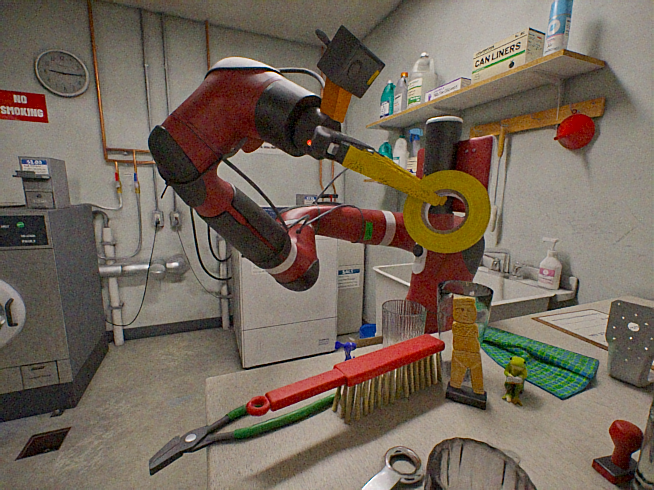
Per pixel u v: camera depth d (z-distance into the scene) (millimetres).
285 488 325
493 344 638
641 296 982
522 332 705
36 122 2048
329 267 2180
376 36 2316
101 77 2135
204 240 2574
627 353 507
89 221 2076
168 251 2485
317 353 2267
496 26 1400
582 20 1091
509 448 381
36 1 1948
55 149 2109
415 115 1731
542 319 770
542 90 1229
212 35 2341
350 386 404
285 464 353
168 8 2132
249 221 509
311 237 771
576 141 1092
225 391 479
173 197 2432
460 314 453
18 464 1357
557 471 351
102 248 2311
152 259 2452
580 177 1122
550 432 408
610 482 338
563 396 477
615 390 500
